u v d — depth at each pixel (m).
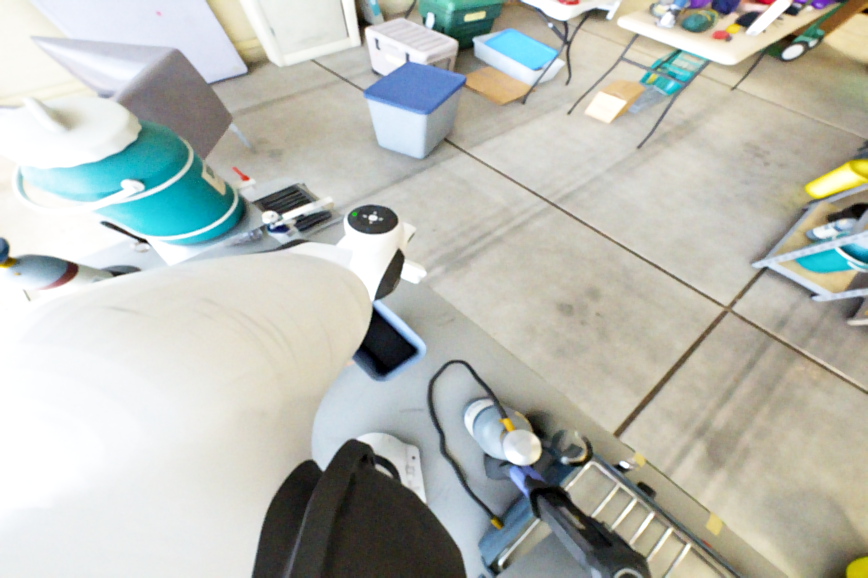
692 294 1.601
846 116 2.558
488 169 2.009
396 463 0.501
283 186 0.915
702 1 1.720
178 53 1.314
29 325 0.067
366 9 2.823
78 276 0.616
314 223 0.836
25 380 0.061
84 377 0.063
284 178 0.932
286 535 0.061
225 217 0.613
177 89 1.321
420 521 0.077
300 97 2.309
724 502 1.146
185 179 0.504
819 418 1.316
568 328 1.469
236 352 0.080
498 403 0.433
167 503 0.064
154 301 0.078
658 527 0.503
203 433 0.071
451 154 2.066
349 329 0.142
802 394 1.365
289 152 1.996
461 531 0.529
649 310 1.540
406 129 1.793
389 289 0.402
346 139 2.090
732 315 1.550
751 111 2.524
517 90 2.463
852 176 1.829
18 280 0.546
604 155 2.141
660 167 2.106
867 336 1.528
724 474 1.192
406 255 1.635
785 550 1.083
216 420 0.073
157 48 1.304
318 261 0.173
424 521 0.078
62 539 0.059
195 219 0.566
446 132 2.094
